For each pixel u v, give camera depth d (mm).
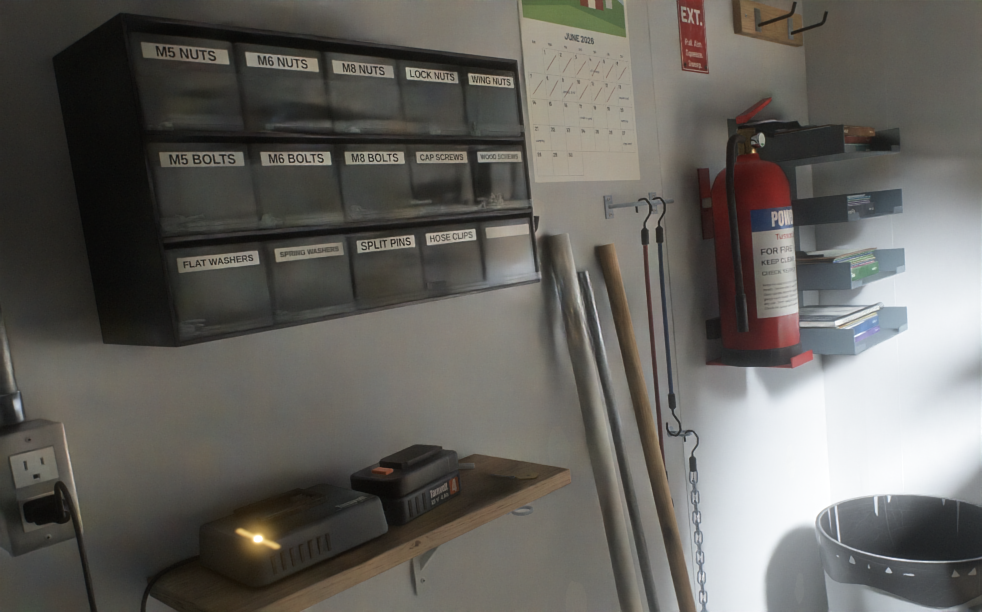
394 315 1028
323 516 794
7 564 716
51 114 737
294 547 762
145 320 695
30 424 706
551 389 1255
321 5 943
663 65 1470
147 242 665
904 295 1857
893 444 1931
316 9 938
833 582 1614
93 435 767
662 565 1494
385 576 1024
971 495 1833
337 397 967
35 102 727
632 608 1246
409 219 841
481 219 1038
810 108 1928
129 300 711
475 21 1125
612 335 1370
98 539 772
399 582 1041
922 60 1748
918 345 1855
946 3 1699
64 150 745
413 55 862
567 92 1268
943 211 1771
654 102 1453
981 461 1807
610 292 1322
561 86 1257
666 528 1329
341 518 802
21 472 675
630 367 1322
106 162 693
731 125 1654
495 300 1162
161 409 814
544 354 1242
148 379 804
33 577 732
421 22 1054
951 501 1725
